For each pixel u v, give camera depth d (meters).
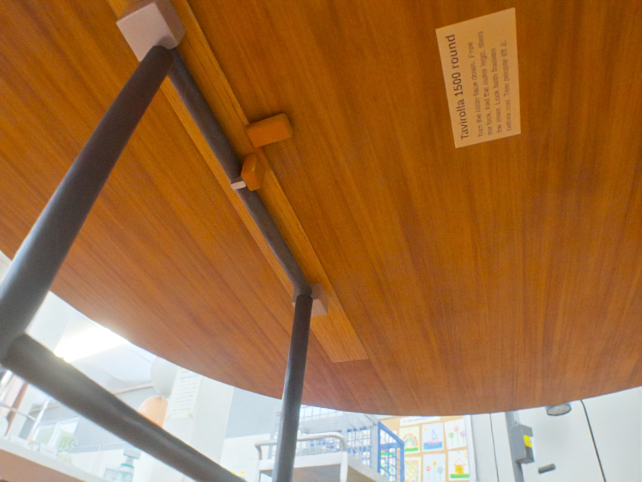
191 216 0.575
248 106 0.449
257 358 0.850
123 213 0.581
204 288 0.693
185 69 0.401
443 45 0.383
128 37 0.368
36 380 0.223
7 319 0.206
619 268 0.578
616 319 0.668
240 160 0.496
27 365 0.216
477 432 2.443
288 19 0.379
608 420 2.091
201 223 0.584
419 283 0.639
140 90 0.332
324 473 1.755
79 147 0.503
